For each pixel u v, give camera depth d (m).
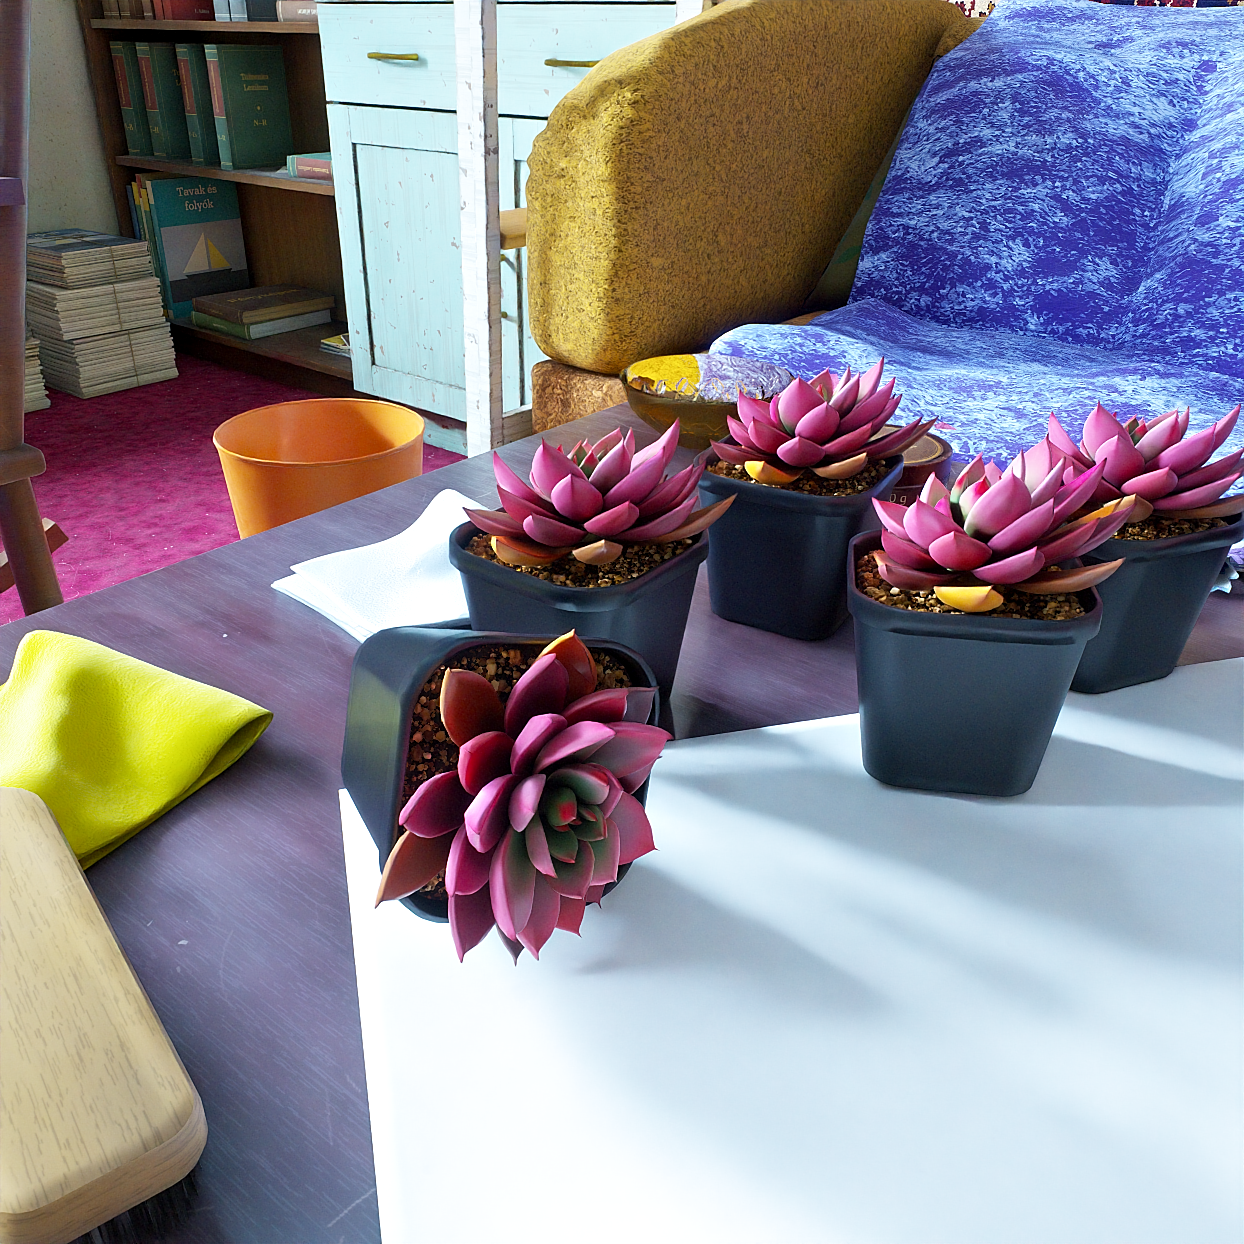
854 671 0.520
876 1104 0.306
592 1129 0.299
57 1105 0.259
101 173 2.704
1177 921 0.375
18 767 0.407
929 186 1.290
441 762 0.338
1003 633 0.388
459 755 0.307
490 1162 0.290
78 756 0.425
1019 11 1.416
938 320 1.274
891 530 0.431
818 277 1.454
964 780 0.426
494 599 0.442
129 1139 0.252
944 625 0.390
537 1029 0.330
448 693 0.305
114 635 0.538
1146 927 0.372
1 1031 0.277
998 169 1.249
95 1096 0.261
